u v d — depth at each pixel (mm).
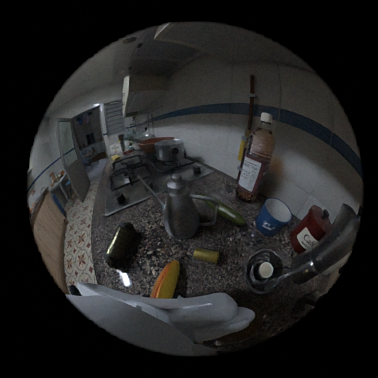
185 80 409
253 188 284
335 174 94
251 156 249
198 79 348
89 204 1394
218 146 477
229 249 203
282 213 228
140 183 406
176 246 210
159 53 157
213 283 142
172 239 224
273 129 244
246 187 301
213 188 395
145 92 512
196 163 580
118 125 1935
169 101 632
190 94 448
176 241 220
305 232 139
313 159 162
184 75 389
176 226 200
